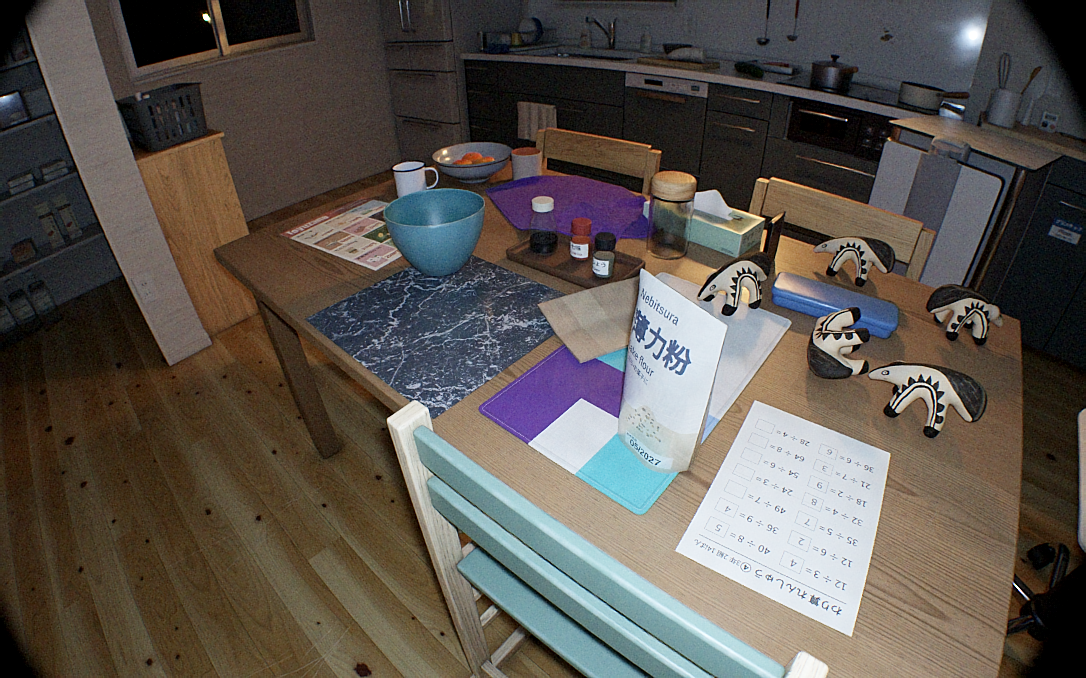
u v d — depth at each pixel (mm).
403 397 667
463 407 649
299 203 3308
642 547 478
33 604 1027
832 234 1040
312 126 3189
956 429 568
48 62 1182
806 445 568
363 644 1033
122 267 1606
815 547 460
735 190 2251
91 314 2260
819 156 1912
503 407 644
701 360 455
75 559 1155
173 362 1886
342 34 3060
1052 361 1686
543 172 1391
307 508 1337
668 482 538
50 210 2068
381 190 1333
